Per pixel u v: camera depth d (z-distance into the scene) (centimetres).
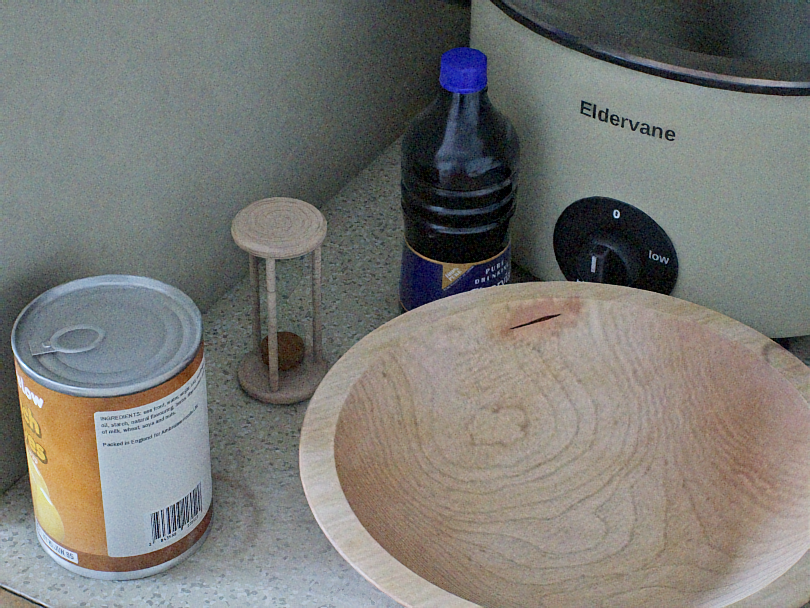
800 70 95.5
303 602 90.6
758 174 98.3
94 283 91.4
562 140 102.2
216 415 101.2
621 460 95.1
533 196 105.7
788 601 80.6
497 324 96.5
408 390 93.7
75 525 89.9
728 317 96.1
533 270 108.8
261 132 107.5
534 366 96.6
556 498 94.1
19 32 85.8
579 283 98.1
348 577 92.0
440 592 80.6
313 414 89.7
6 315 91.7
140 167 97.9
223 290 109.4
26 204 90.3
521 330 96.8
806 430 90.2
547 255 106.9
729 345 94.6
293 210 98.6
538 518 93.1
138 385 85.0
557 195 104.3
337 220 115.6
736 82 95.5
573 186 103.3
